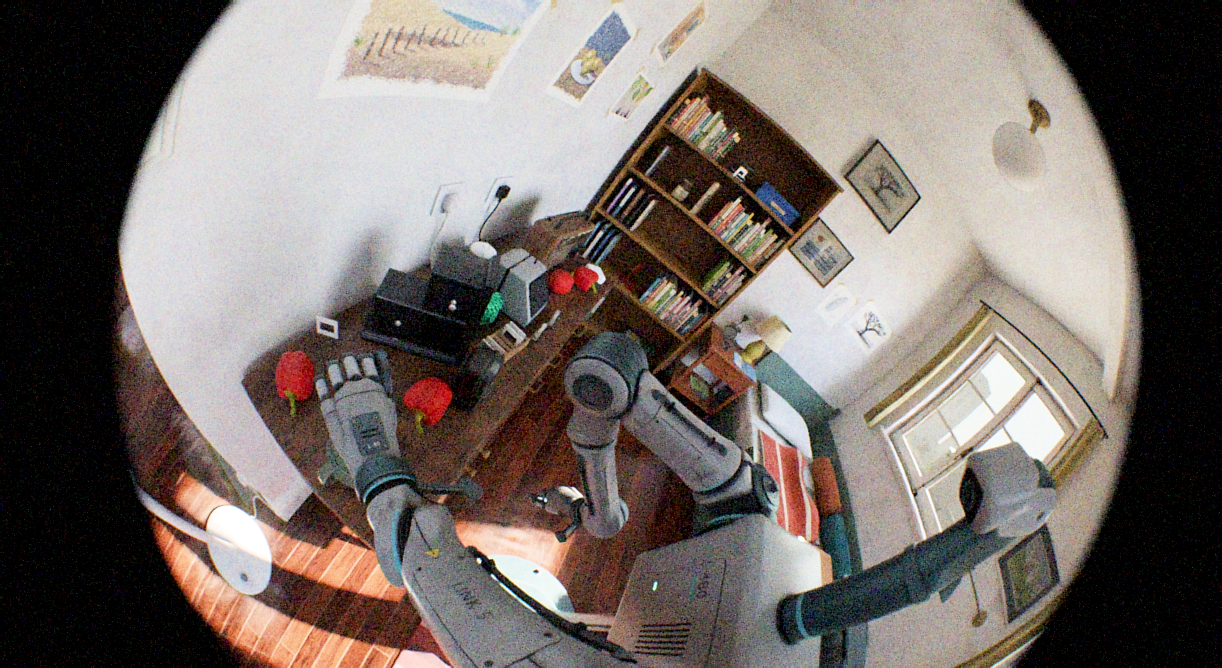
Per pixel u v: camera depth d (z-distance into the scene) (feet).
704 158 5.633
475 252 2.701
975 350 4.311
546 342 2.773
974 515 0.331
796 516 4.751
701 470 1.274
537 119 2.354
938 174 4.245
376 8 0.492
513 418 4.876
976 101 1.626
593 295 3.787
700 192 6.193
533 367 2.489
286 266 1.016
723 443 1.323
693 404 8.294
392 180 1.462
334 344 1.473
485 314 2.306
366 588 1.868
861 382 7.188
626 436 6.114
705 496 1.300
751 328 7.394
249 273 0.761
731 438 6.367
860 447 6.246
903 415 5.577
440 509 0.681
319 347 1.380
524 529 3.702
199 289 0.440
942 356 5.050
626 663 0.256
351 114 0.857
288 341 1.273
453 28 0.927
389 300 1.577
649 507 5.195
